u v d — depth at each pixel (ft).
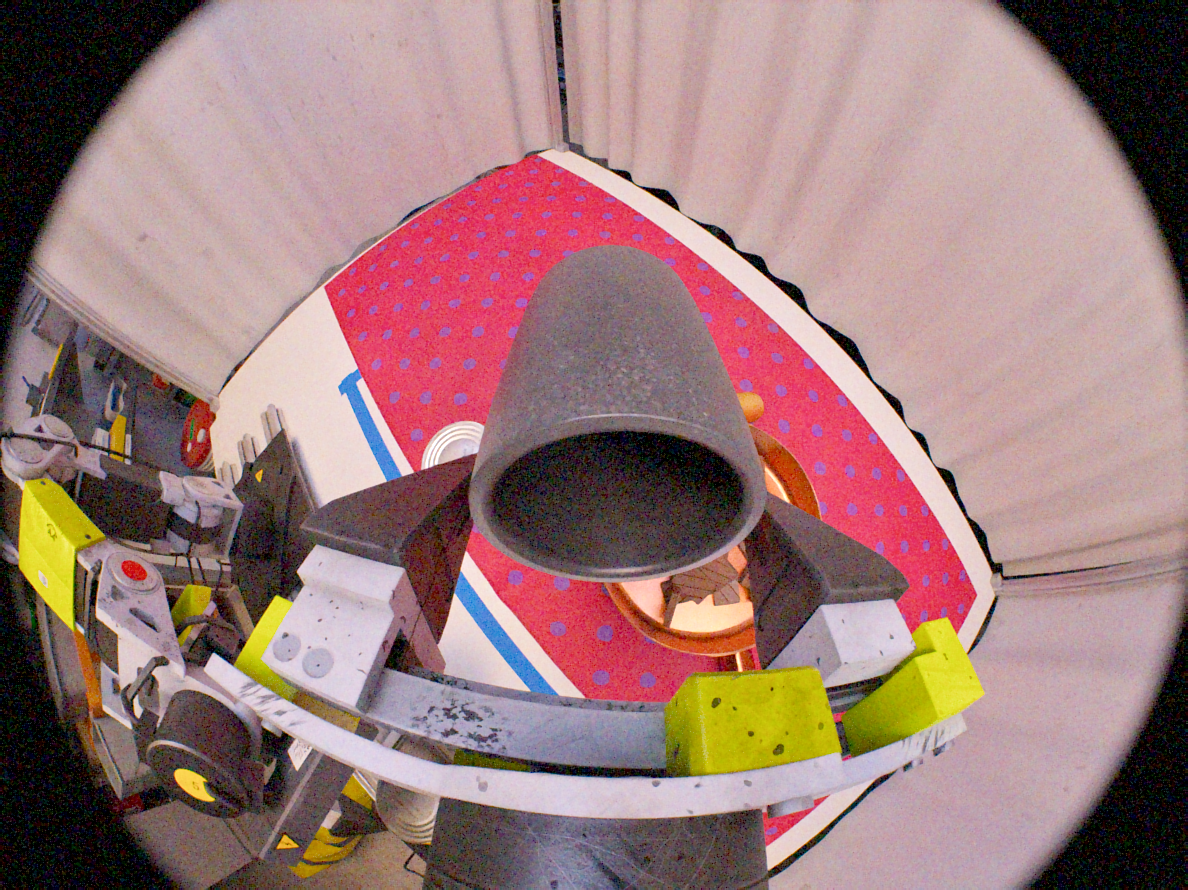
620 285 0.328
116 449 1.211
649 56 0.970
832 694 0.184
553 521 0.395
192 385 1.212
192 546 0.675
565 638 1.165
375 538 0.193
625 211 1.707
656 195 3.020
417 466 1.332
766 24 0.551
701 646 1.073
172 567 1.933
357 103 0.942
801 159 1.011
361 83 0.853
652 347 0.256
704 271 1.580
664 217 1.698
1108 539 0.396
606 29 0.966
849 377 1.433
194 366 1.221
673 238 1.644
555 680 1.125
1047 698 0.409
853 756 0.170
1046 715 0.367
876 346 1.345
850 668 0.165
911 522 1.242
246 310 1.355
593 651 1.152
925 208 0.716
